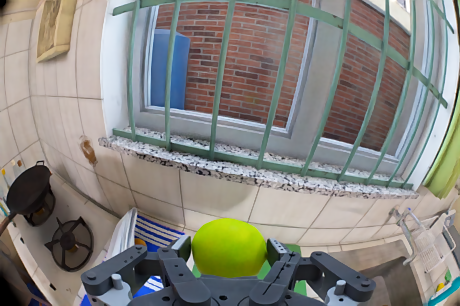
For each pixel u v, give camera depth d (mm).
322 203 374
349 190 331
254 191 373
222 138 441
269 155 431
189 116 436
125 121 431
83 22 203
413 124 353
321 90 352
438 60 194
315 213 394
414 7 112
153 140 372
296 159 434
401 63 210
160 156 342
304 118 390
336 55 318
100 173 437
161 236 417
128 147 345
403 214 314
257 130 434
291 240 464
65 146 420
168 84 296
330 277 57
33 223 184
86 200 534
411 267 252
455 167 172
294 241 467
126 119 435
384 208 375
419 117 245
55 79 283
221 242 107
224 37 247
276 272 61
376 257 369
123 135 378
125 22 284
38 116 381
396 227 433
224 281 60
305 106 376
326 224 415
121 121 411
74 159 441
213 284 56
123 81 375
